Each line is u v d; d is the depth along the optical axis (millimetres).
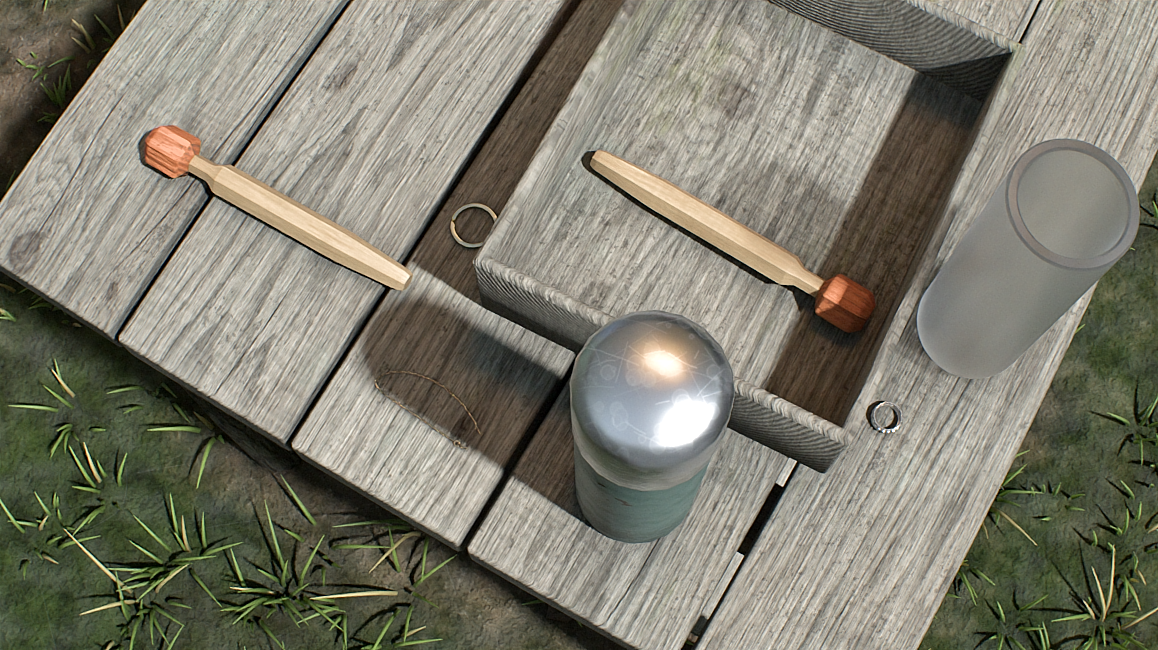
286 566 1606
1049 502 1671
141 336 963
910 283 880
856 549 922
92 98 1015
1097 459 1685
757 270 953
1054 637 1626
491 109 1010
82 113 1012
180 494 1678
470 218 986
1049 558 1652
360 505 1674
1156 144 1004
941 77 1000
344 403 949
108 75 1021
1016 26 1032
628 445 676
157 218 988
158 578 1649
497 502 931
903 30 971
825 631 907
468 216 987
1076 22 1032
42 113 1819
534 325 945
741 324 956
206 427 1701
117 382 1717
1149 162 1001
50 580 1647
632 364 685
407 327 964
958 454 939
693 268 967
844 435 852
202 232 984
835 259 969
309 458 942
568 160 968
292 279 974
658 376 684
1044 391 953
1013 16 1033
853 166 988
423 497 932
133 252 981
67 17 1860
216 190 975
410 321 965
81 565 1653
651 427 677
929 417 947
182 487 1680
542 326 938
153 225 987
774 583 916
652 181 964
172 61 1023
